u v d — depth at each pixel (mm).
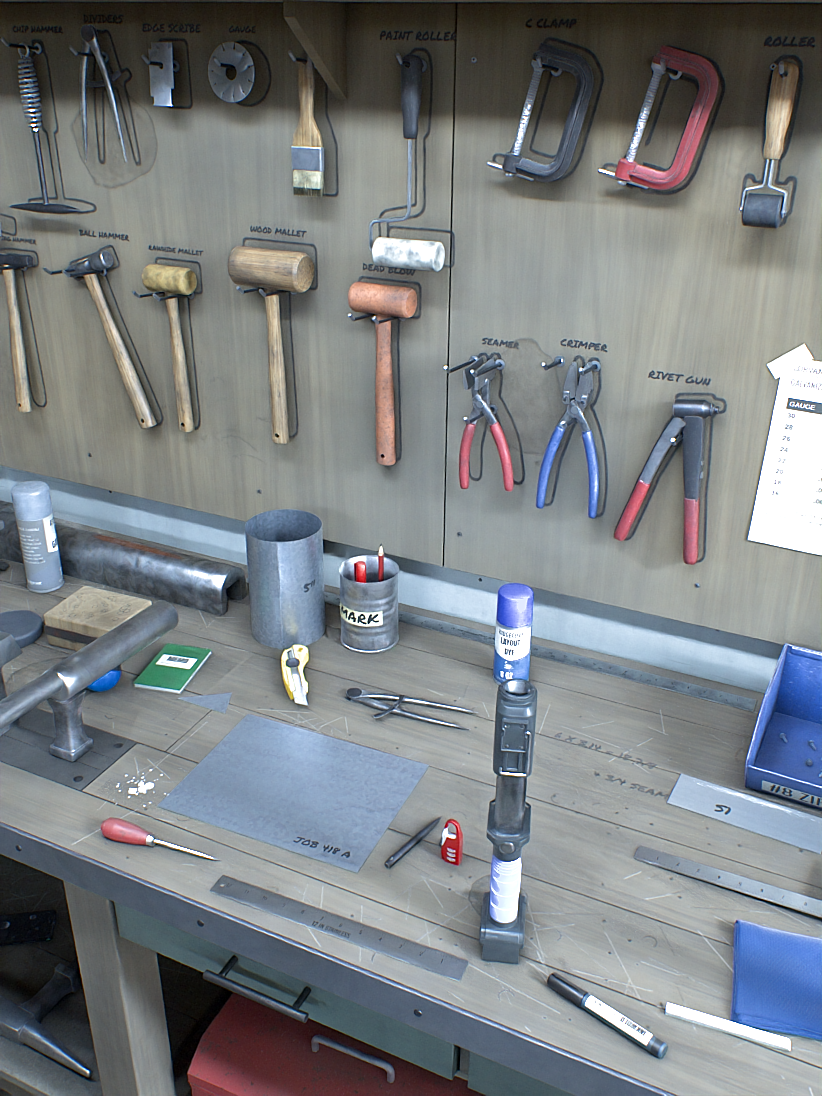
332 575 1977
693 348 1476
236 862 1315
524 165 1442
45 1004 1884
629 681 1684
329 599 1911
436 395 1686
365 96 1538
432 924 1228
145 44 1662
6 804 1409
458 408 1678
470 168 1512
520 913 1198
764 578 1567
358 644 1746
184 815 1391
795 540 1520
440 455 1728
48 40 1738
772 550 1544
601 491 1627
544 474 1625
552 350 1569
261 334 1787
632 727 1574
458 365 1647
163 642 1778
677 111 1362
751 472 1511
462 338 1626
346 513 1861
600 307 1511
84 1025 1882
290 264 1639
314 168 1571
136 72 1689
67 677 1442
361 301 1619
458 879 1292
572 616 1781
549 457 1610
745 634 1617
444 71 1473
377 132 1552
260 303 1763
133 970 1517
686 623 1692
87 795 1426
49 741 1532
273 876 1294
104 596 1796
